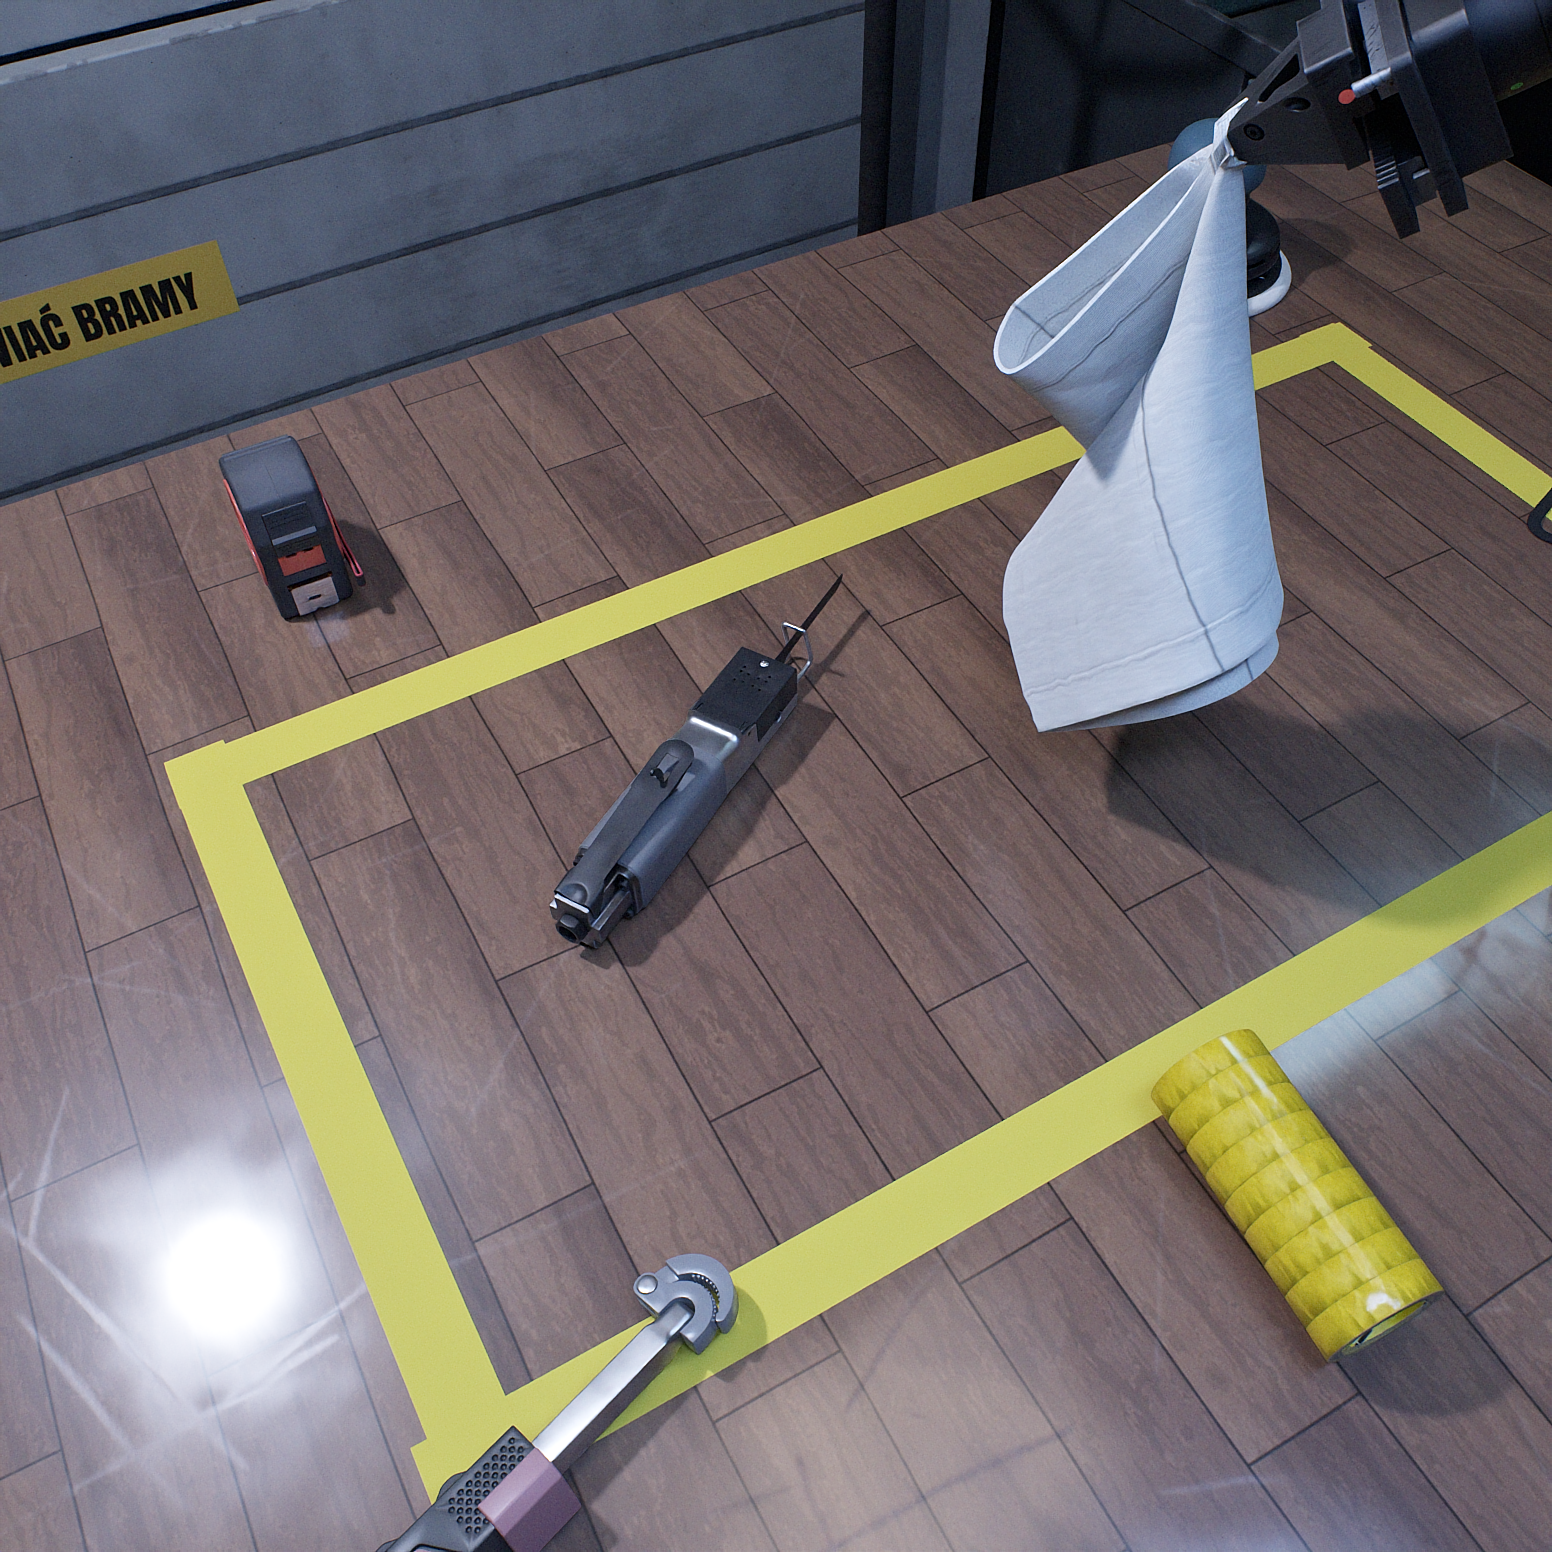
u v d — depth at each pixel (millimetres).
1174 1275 633
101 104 1404
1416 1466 580
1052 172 1946
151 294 1559
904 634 890
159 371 1626
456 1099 692
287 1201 659
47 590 925
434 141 1605
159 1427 596
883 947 744
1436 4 458
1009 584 754
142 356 1603
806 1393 603
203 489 988
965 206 1217
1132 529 639
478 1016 721
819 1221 651
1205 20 1592
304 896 769
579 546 945
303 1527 571
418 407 1045
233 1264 641
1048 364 606
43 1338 620
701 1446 590
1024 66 1907
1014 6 1875
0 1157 674
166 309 1579
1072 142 1884
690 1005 724
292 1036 714
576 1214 654
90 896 770
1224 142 531
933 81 1898
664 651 883
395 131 1574
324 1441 592
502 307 1797
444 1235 649
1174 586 634
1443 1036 707
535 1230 650
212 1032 716
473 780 819
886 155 1554
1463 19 449
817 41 1762
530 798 810
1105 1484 578
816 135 1857
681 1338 601
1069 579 689
